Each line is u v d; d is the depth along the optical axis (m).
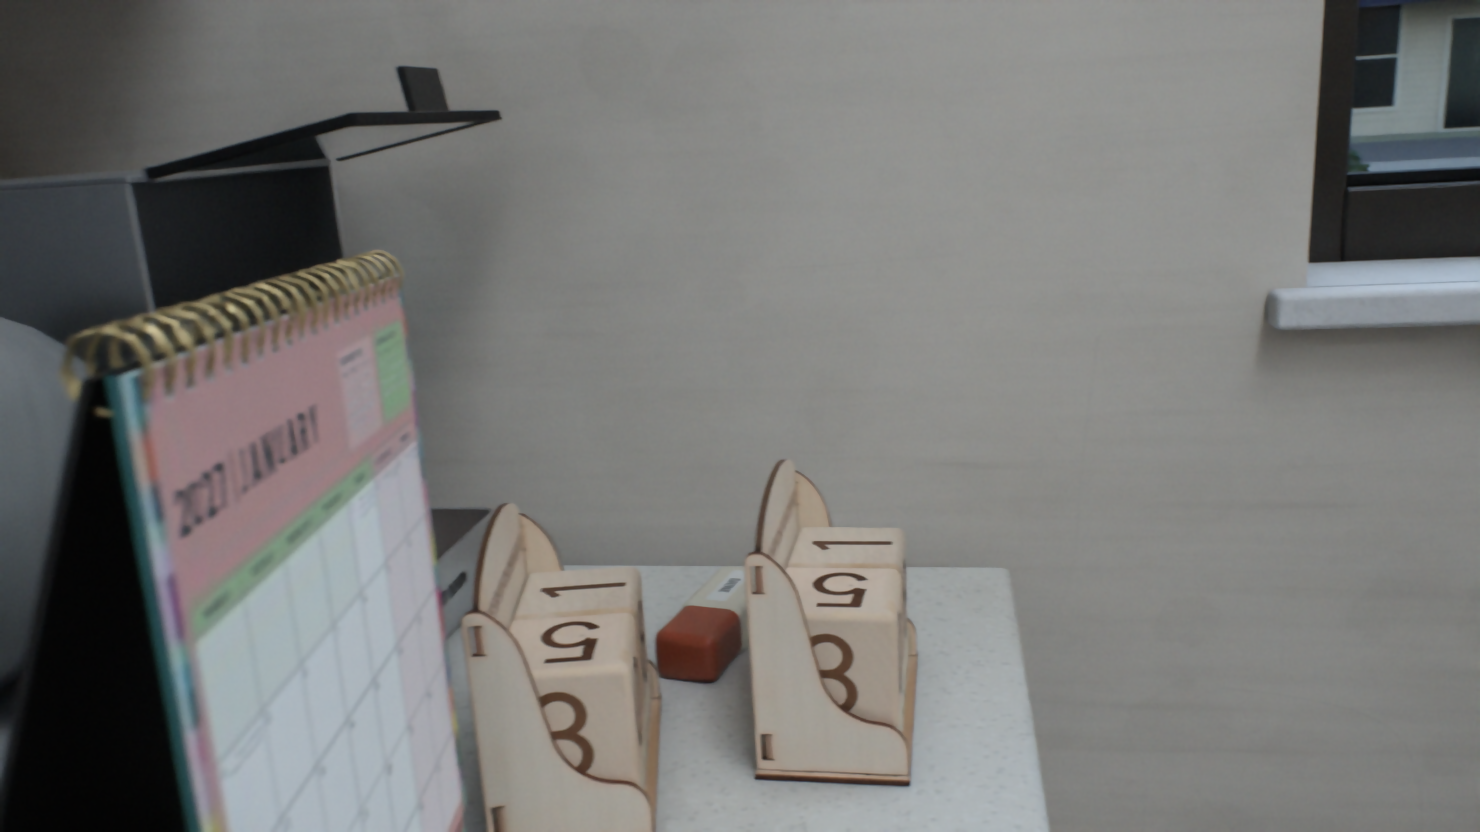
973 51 0.628
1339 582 0.669
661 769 0.486
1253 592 0.679
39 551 0.409
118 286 0.504
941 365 0.675
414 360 0.729
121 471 0.221
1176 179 0.628
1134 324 0.651
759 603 0.457
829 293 0.675
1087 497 0.680
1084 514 0.683
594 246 0.691
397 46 0.679
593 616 0.469
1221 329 0.644
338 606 0.291
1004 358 0.668
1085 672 0.708
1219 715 0.701
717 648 0.553
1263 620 0.682
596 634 0.452
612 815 0.435
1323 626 0.677
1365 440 0.646
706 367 0.698
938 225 0.655
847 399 0.689
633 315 0.698
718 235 0.677
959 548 0.701
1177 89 0.616
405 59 0.680
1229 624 0.686
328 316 0.295
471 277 0.708
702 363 0.698
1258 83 0.609
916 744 0.493
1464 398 0.632
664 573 0.697
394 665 0.334
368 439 0.323
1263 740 0.701
